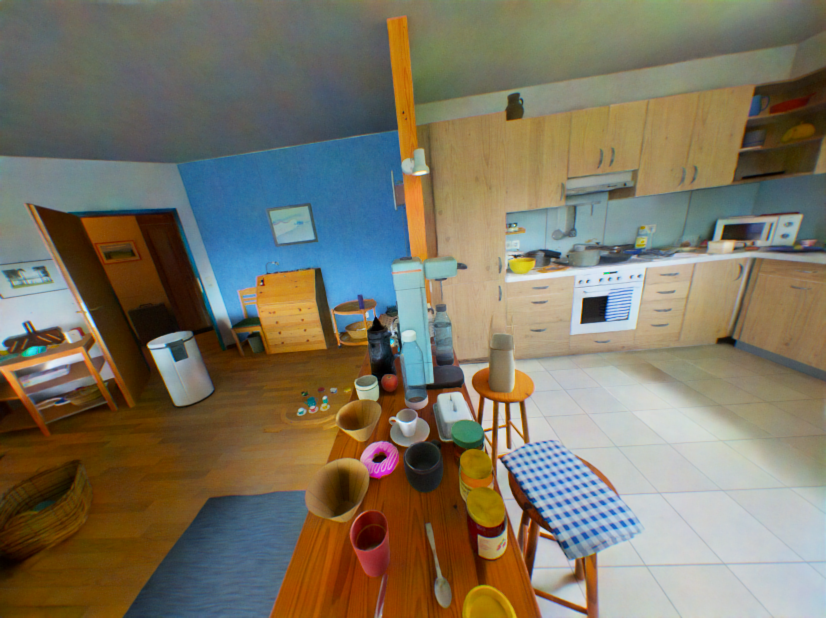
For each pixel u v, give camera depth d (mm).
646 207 2709
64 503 1467
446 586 457
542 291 2433
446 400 834
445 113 2535
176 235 4459
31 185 2646
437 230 2304
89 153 2699
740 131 2191
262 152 3244
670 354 2513
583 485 837
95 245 4114
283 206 3415
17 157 2569
